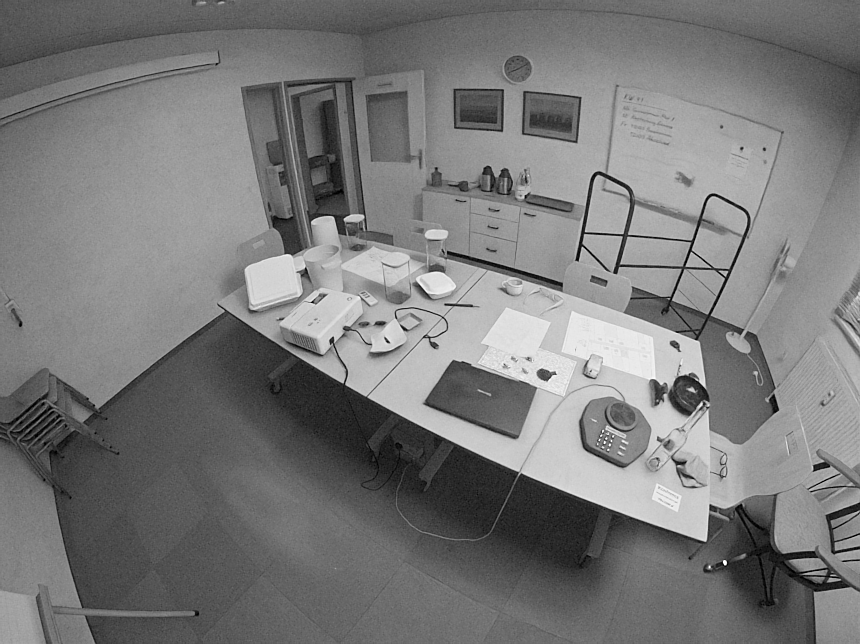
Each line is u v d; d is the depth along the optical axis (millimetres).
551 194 2827
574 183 2630
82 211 1312
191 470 1511
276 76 2180
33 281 1119
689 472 701
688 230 2199
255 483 1499
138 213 1704
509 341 1256
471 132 2874
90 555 936
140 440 1627
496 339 1267
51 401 1091
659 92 1703
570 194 2717
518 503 1415
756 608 679
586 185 2574
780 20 648
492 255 3117
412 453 1528
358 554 1236
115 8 677
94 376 1675
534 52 2053
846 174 947
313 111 4690
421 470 1598
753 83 1185
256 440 1724
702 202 1977
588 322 1337
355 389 1097
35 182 952
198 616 877
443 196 3024
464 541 1283
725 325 2358
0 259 880
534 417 975
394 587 1114
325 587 1097
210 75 1692
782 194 1466
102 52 948
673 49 1419
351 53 2699
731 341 2173
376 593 1089
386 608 1035
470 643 900
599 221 2698
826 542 532
